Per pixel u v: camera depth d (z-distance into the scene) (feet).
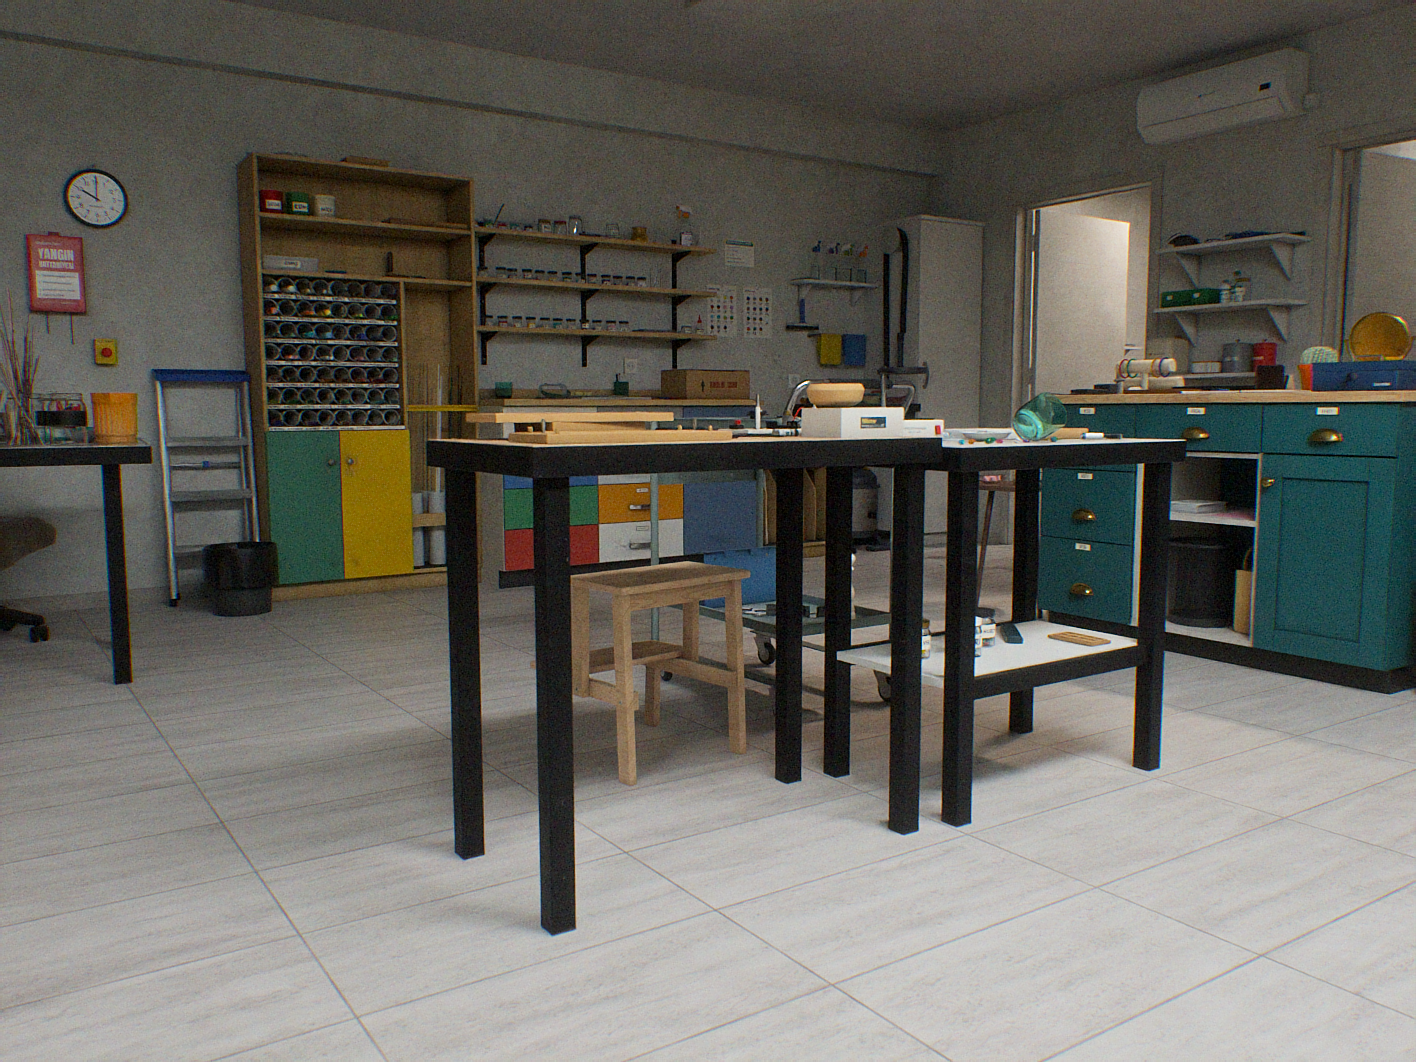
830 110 22.264
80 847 7.346
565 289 19.722
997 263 23.122
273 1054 4.983
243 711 10.641
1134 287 28.691
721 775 8.746
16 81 15.205
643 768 8.922
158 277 16.358
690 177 21.175
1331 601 11.336
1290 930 6.131
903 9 16.625
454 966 5.764
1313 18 17.065
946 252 22.771
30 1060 4.942
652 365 21.066
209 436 16.920
